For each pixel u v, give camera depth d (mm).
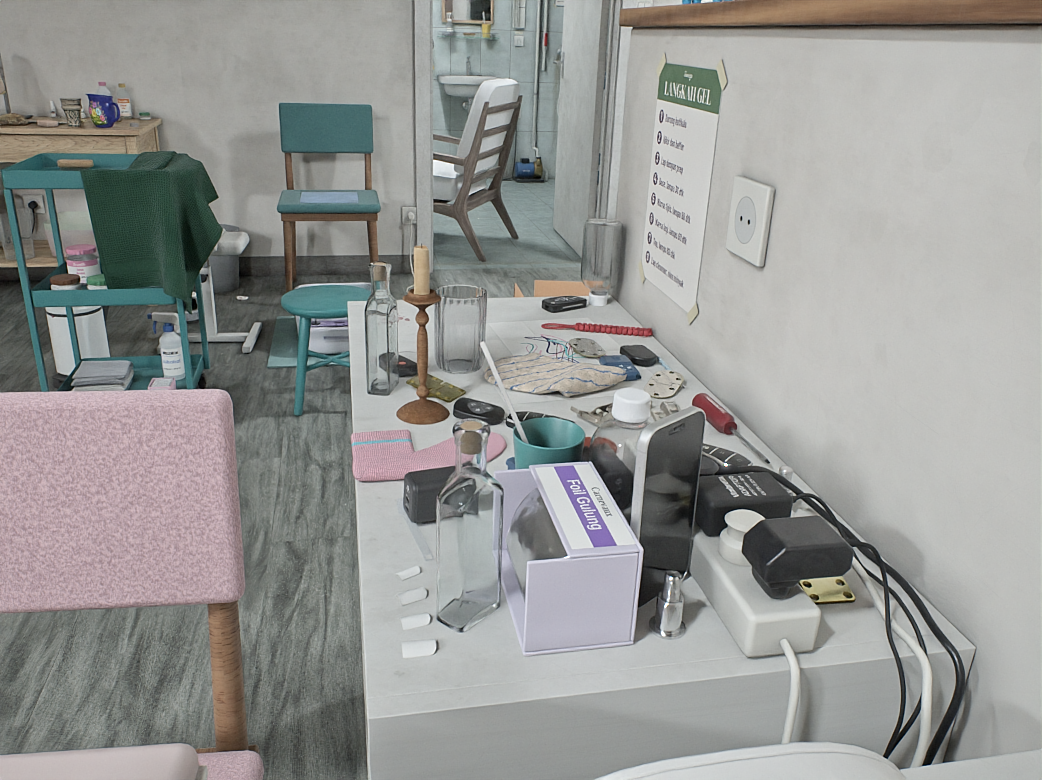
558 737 568
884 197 701
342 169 4164
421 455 846
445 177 4636
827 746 395
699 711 585
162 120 3928
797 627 587
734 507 659
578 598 578
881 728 628
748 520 634
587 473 670
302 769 1439
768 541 588
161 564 824
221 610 865
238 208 4138
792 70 834
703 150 1043
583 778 587
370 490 795
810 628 590
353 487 2333
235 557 835
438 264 4616
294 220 3676
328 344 3217
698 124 1054
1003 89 571
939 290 641
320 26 3910
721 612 624
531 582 566
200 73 3886
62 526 801
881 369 715
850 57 739
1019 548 574
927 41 642
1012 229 568
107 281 2421
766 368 911
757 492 672
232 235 3242
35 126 3460
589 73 4537
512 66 7151
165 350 2751
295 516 2184
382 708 540
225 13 3816
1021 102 556
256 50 3896
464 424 576
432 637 605
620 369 1030
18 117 3461
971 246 606
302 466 2434
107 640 1722
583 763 582
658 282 1212
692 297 1095
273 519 2167
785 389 874
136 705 1561
